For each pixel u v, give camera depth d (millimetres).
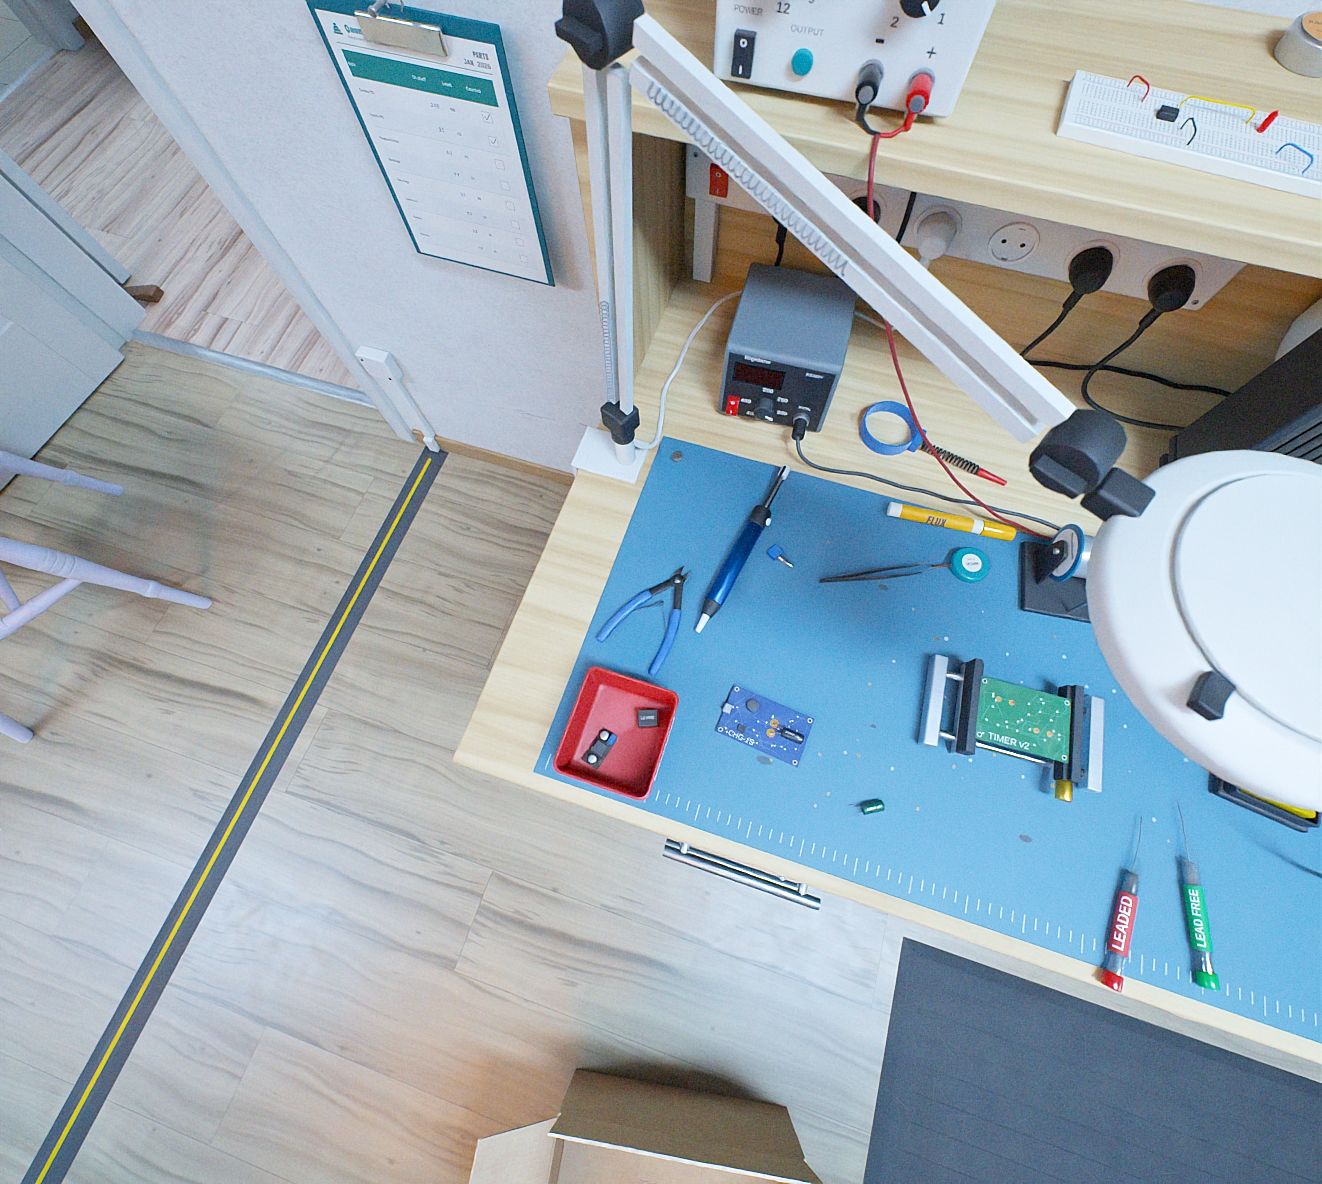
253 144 874
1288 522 263
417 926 1213
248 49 740
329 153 846
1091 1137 1087
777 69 371
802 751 575
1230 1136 1088
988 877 541
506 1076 1125
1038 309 707
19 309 1464
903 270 272
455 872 1248
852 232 276
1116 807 561
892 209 624
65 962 1191
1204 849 549
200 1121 1101
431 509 1549
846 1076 1124
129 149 2038
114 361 1694
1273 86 395
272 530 1528
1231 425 572
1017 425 290
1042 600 624
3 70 2191
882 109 387
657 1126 970
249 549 1509
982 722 558
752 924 1213
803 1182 826
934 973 1178
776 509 673
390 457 1604
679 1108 1039
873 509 673
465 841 1269
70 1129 1091
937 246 609
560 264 901
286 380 1691
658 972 1184
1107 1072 1121
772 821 558
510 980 1179
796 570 647
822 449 704
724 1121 1019
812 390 647
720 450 703
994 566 648
